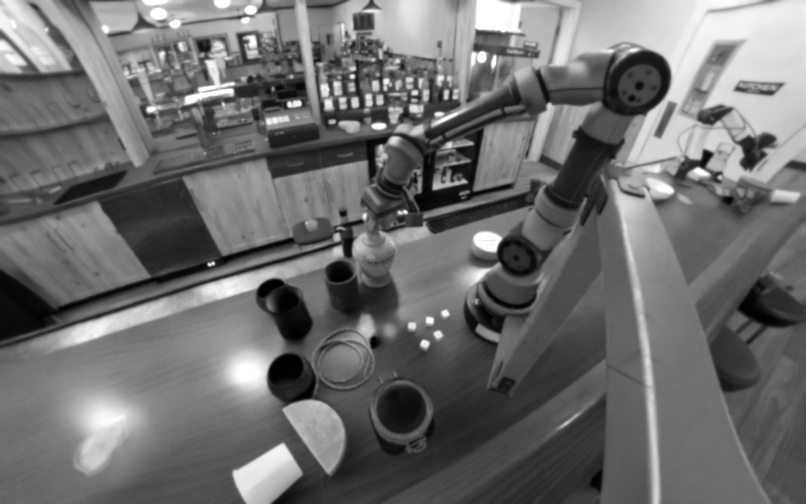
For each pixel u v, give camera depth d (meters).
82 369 0.505
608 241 0.151
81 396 0.462
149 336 0.584
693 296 0.660
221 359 0.553
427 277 0.744
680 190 1.227
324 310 0.658
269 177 2.017
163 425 0.442
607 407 0.091
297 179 2.127
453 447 0.440
